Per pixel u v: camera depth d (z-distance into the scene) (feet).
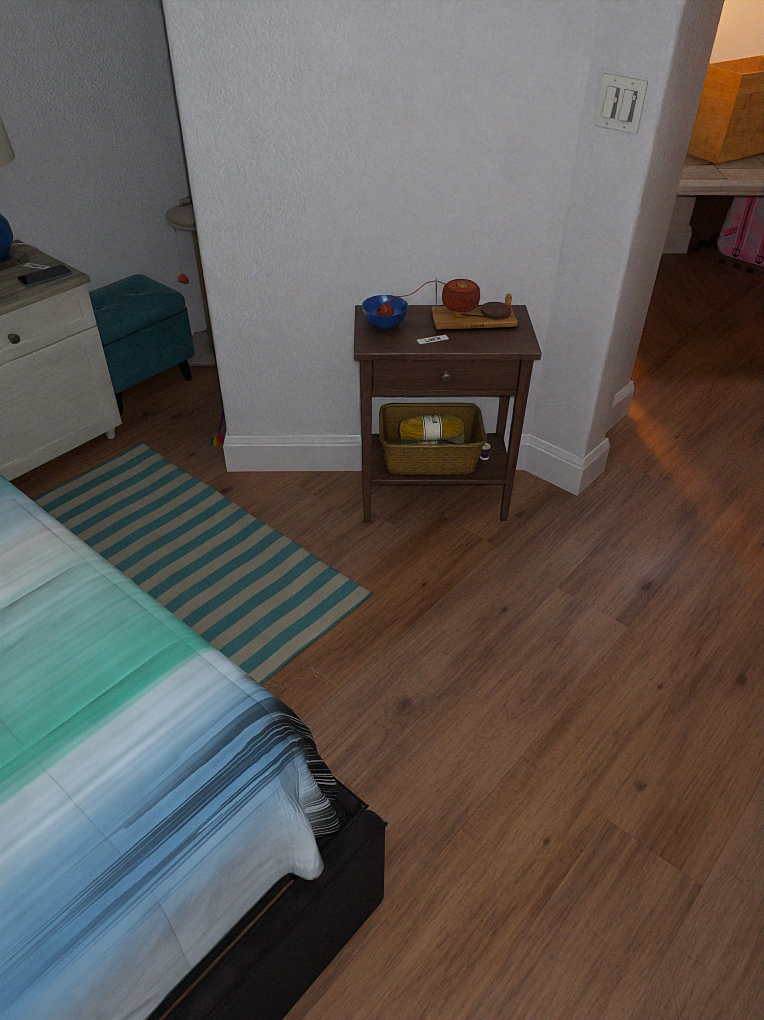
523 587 7.522
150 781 3.739
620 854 5.577
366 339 7.010
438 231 7.119
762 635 7.094
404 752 6.179
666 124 6.276
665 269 12.928
